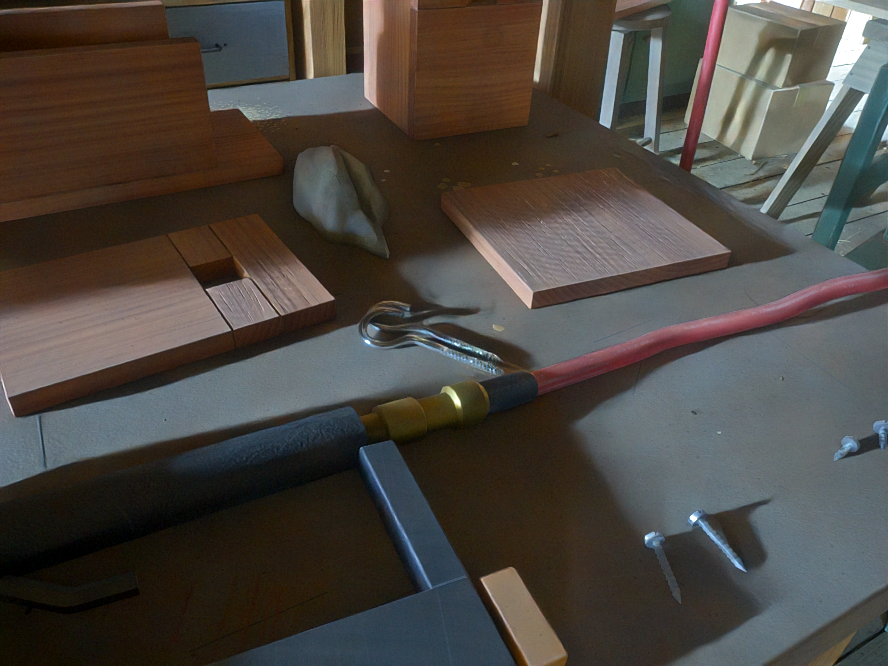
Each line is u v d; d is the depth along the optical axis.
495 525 0.370
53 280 0.495
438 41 0.711
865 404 0.461
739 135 2.752
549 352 0.487
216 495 0.340
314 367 0.462
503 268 0.551
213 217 0.609
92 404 0.425
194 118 0.614
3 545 0.299
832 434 0.437
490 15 0.720
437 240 0.598
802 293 0.521
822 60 2.631
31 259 0.544
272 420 0.422
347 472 0.393
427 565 0.320
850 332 0.524
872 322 0.535
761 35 2.601
